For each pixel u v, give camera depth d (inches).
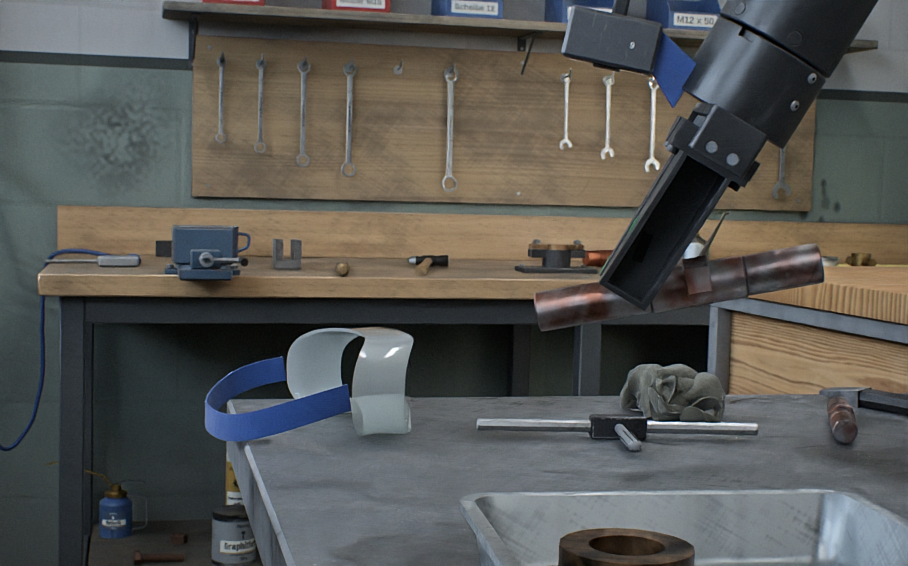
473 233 144.70
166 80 137.29
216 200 139.43
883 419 46.79
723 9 24.37
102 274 110.48
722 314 76.42
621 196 148.71
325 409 39.08
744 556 27.82
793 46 23.45
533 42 141.25
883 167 156.29
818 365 68.85
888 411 48.38
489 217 144.95
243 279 112.99
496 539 23.79
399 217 142.73
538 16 145.51
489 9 136.59
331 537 29.57
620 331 150.68
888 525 26.12
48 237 135.98
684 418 43.66
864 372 65.30
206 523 137.84
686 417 43.64
